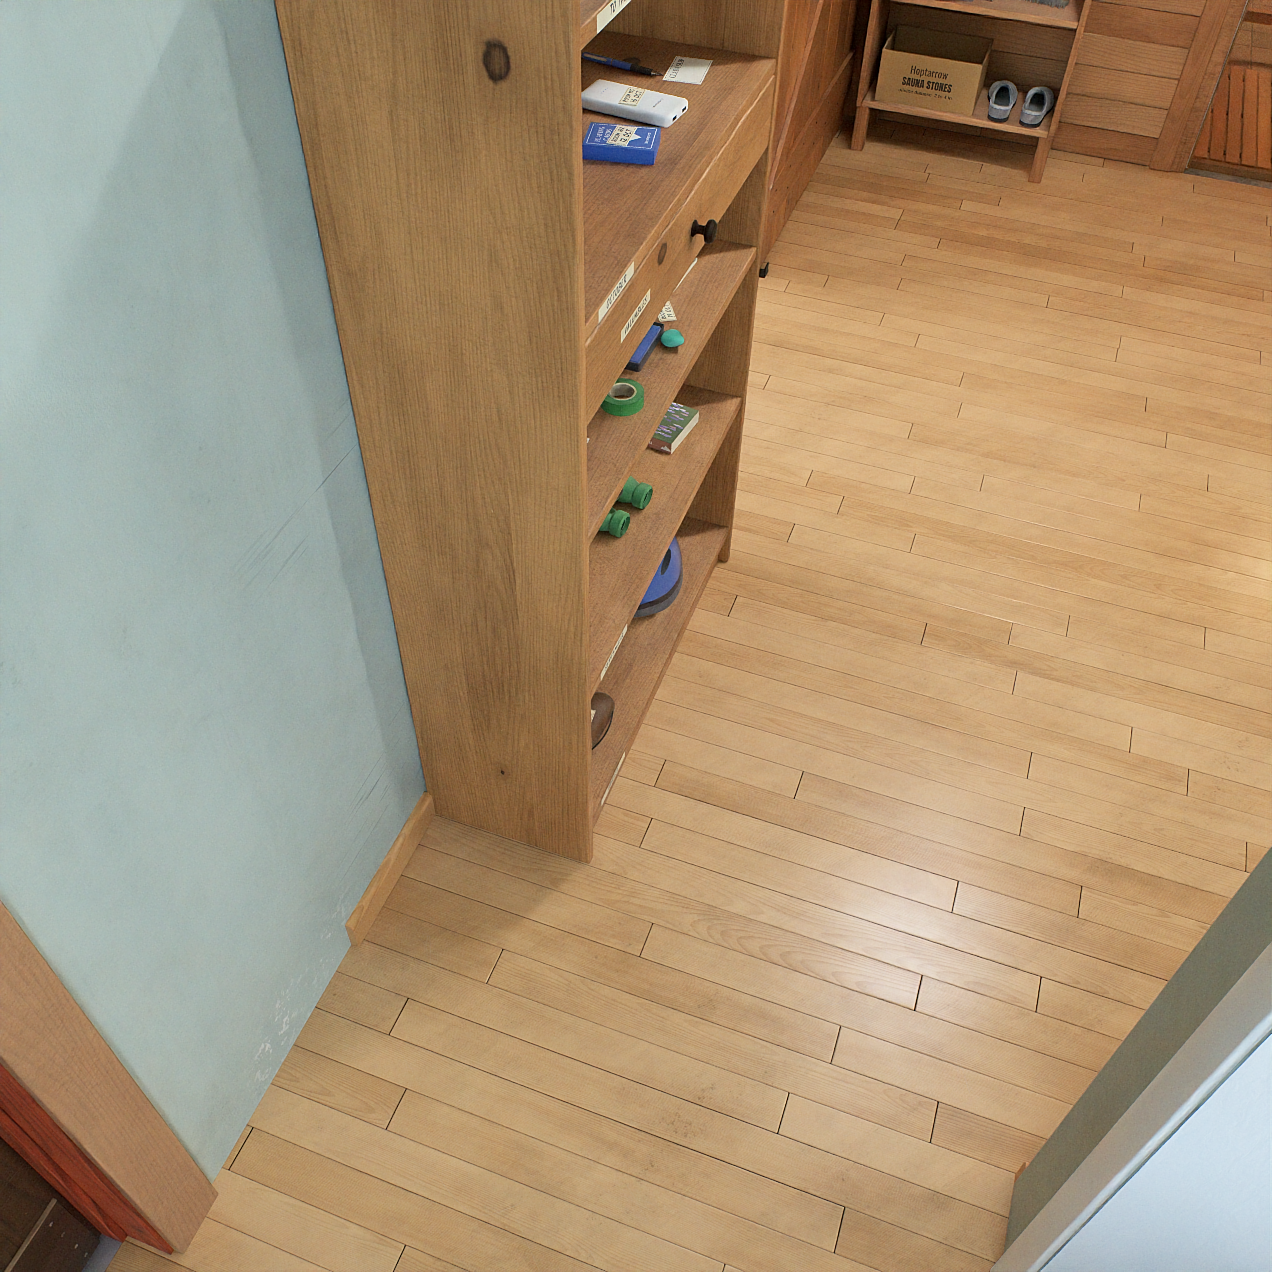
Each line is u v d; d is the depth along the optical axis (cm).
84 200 94.0
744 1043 179.1
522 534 147.5
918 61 352.2
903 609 240.8
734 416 215.9
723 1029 180.5
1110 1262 129.5
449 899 194.6
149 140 99.0
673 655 230.7
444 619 165.4
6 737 102.0
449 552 154.8
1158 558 252.4
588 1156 167.5
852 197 355.7
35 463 96.6
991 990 185.6
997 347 304.0
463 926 191.3
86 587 106.6
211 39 102.7
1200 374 297.8
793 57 294.4
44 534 99.8
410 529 154.3
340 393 139.7
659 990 184.6
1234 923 105.4
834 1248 160.1
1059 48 358.3
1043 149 356.2
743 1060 177.3
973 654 232.9
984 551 252.7
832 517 259.1
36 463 96.7
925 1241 160.8
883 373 295.5
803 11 291.3
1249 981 93.7
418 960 187.2
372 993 183.3
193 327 111.0
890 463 271.8
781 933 191.5
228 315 115.5
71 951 119.0
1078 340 306.9
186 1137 153.1
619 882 197.2
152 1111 139.6
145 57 96.0
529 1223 161.5
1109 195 359.8
